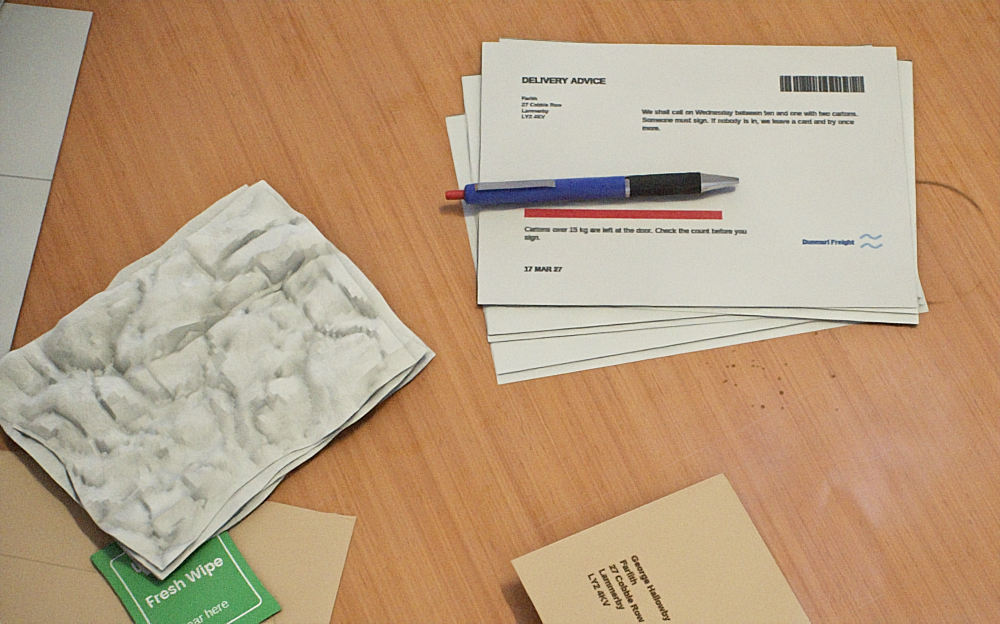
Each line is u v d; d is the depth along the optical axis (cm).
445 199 93.2
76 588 84.5
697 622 84.0
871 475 88.1
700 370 90.0
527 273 91.3
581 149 94.2
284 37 96.7
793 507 87.3
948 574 86.2
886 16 98.5
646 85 95.8
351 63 96.2
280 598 84.7
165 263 89.7
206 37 96.6
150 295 88.5
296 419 87.3
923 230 93.4
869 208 93.4
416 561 85.6
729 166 94.1
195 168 93.5
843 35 97.9
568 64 96.2
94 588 84.5
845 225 92.9
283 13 97.3
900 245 92.6
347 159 94.0
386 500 86.8
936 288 92.1
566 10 98.0
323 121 94.8
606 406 89.0
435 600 84.9
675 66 96.3
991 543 86.9
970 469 88.4
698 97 95.6
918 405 89.6
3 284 90.4
